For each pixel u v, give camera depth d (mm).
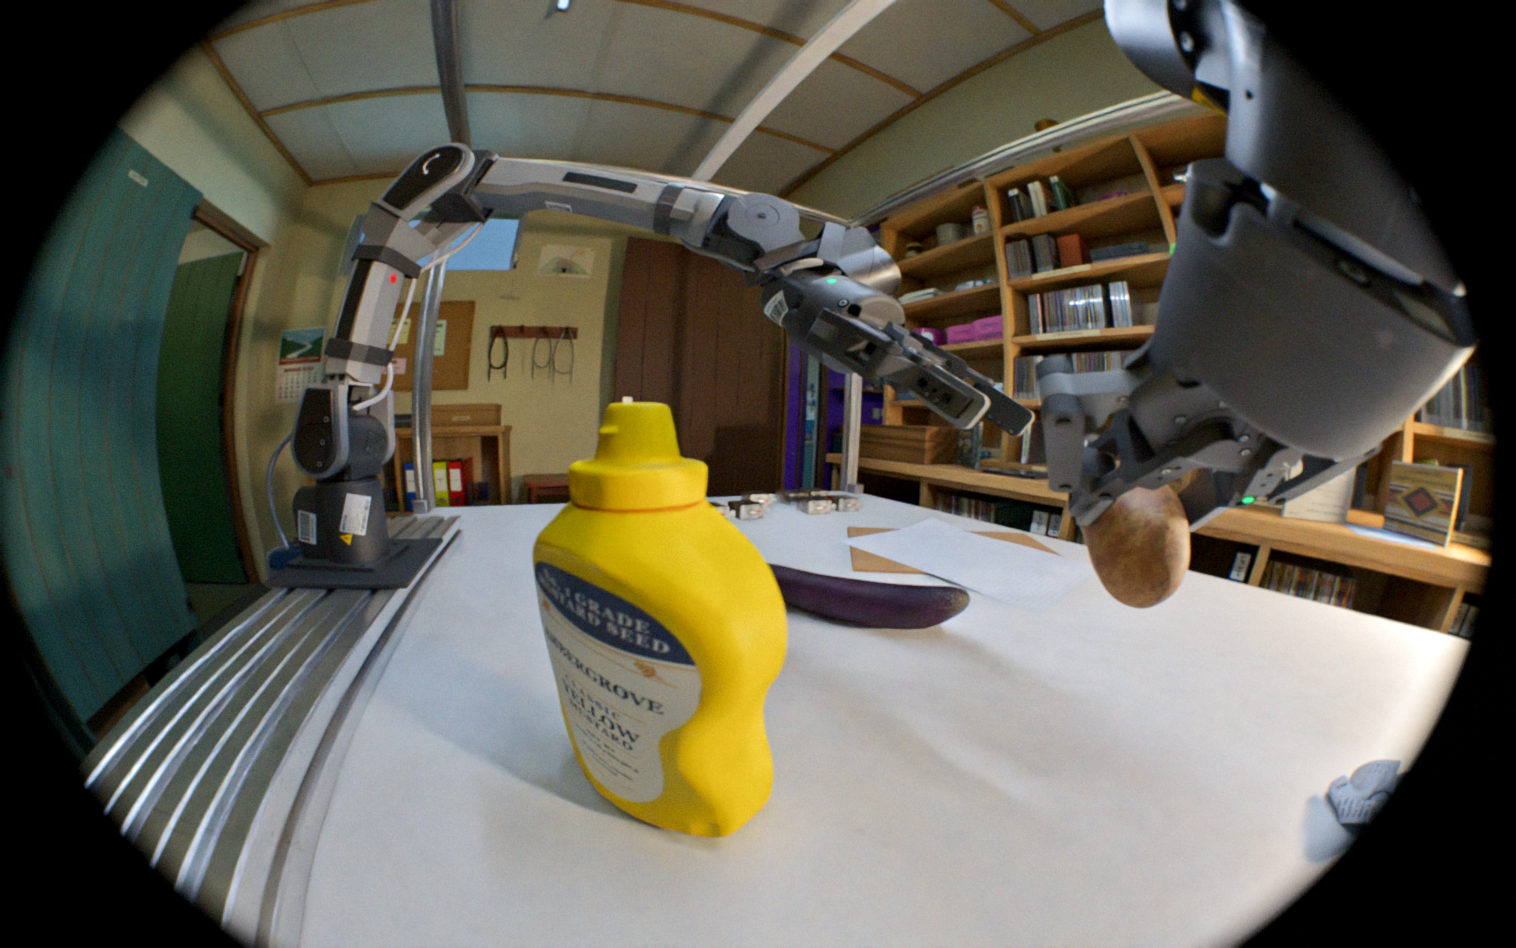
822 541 581
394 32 382
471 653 239
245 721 75
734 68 960
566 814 118
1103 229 664
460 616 291
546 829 107
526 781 134
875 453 1107
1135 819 78
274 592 194
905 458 1009
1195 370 57
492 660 235
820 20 656
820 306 257
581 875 85
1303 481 66
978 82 802
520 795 124
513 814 111
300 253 1211
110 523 265
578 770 148
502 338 1824
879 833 112
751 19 671
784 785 147
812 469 4063
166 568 446
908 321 1297
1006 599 354
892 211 808
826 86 1048
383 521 294
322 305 1359
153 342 370
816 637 302
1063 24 377
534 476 1846
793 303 286
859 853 102
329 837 60
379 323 258
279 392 1330
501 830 100
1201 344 52
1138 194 480
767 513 727
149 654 292
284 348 1300
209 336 937
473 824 99
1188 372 60
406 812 93
